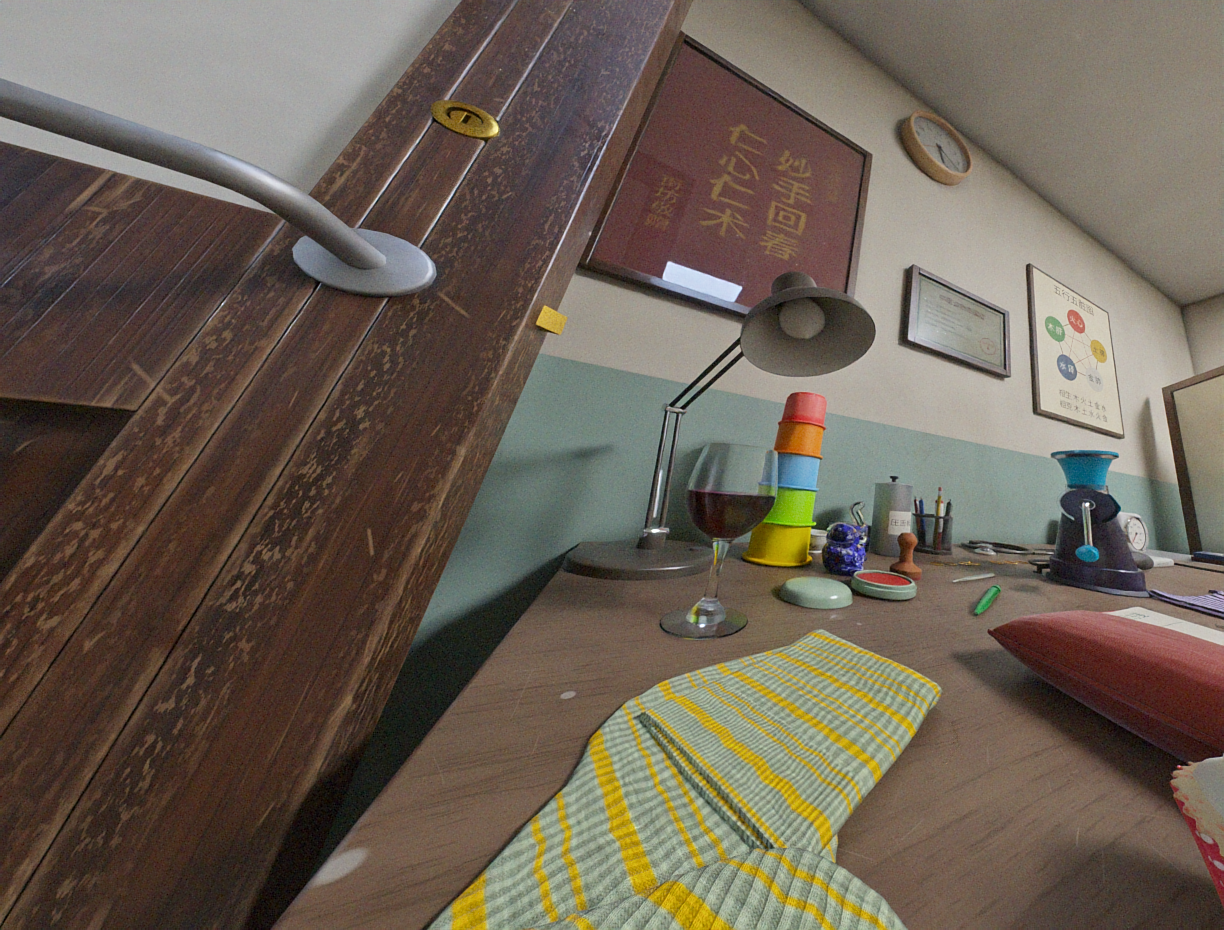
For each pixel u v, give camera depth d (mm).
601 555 364
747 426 654
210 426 145
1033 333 1222
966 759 137
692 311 649
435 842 92
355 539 156
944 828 108
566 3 255
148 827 121
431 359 180
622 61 266
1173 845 108
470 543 443
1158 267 1900
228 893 125
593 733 134
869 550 631
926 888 91
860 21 1012
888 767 125
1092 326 1473
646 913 74
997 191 1336
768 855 88
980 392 1028
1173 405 1536
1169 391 1561
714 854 92
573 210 227
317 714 142
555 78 240
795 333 341
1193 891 95
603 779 111
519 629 214
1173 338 2031
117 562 129
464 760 117
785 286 348
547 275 214
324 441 158
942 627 278
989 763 136
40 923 110
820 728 139
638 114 294
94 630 124
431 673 406
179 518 137
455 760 117
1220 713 136
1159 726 149
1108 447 1355
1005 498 982
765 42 886
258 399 152
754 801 105
